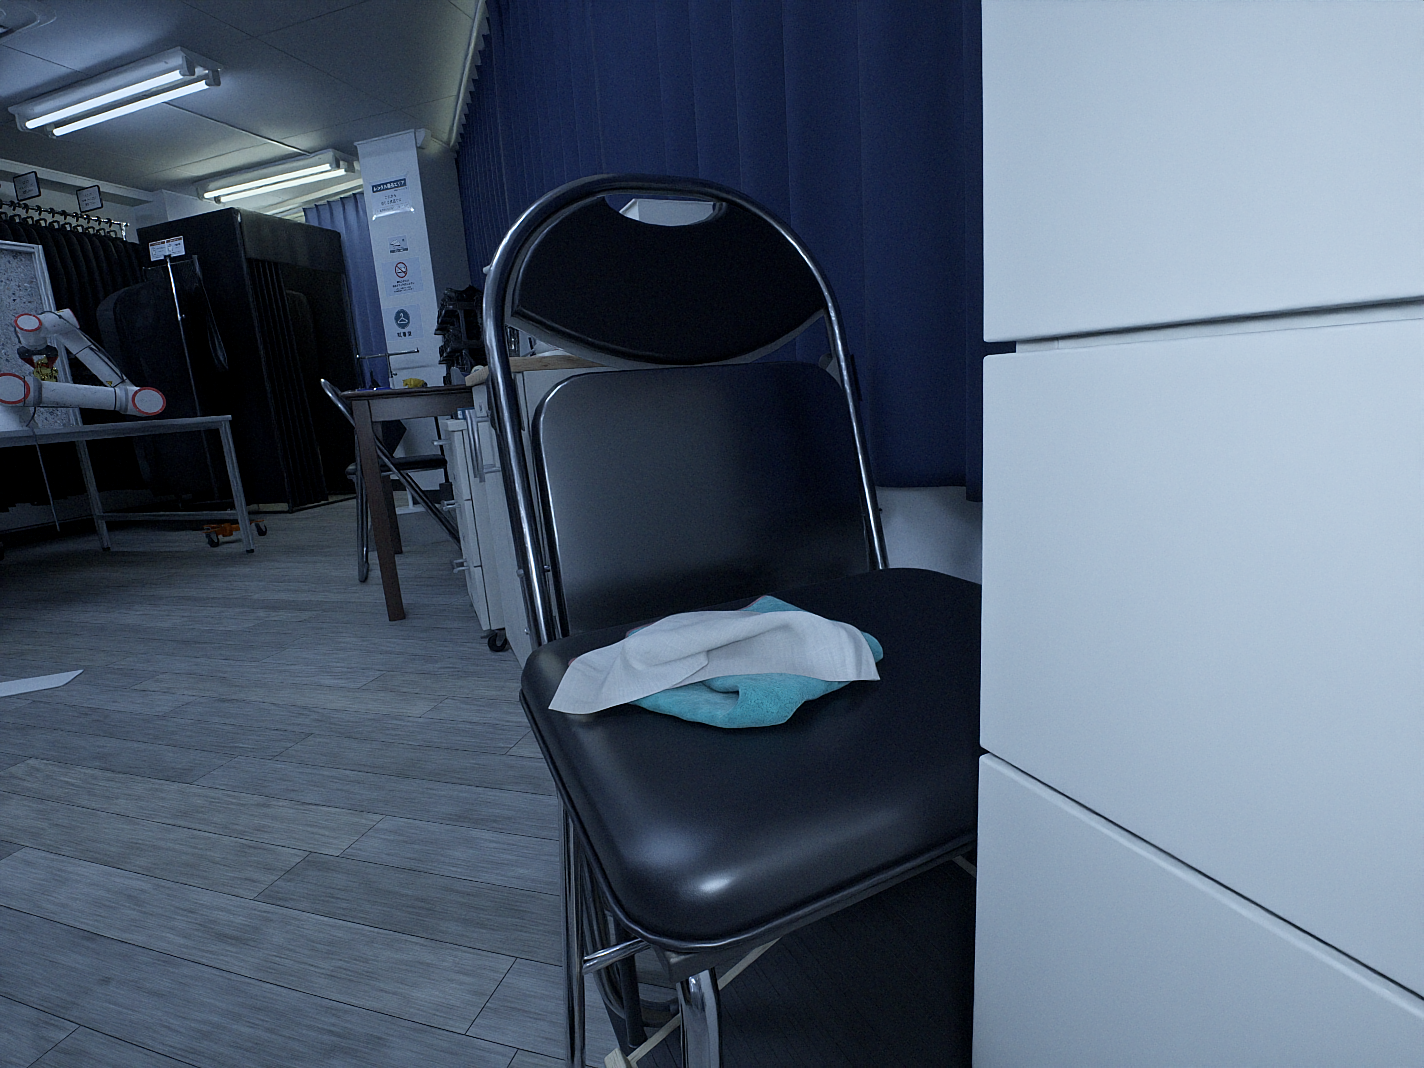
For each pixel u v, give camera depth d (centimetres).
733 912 26.8
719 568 75.2
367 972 79.0
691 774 32.4
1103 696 22.4
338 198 520.8
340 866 98.4
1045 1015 26.7
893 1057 49.7
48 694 171.7
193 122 379.2
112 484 443.6
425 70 346.1
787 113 96.6
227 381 468.4
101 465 436.1
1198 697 19.5
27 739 146.2
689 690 39.5
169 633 217.4
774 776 31.8
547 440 67.7
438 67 344.2
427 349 449.5
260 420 470.4
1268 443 16.9
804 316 82.2
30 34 277.7
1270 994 18.6
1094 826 23.4
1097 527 21.7
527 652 138.3
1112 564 21.4
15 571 341.4
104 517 376.3
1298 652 16.9
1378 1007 16.2
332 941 84.1
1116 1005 23.5
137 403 271.3
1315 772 16.9
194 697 164.0
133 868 100.3
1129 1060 23.3
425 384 200.4
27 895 95.1
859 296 97.6
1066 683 23.6
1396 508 14.7
